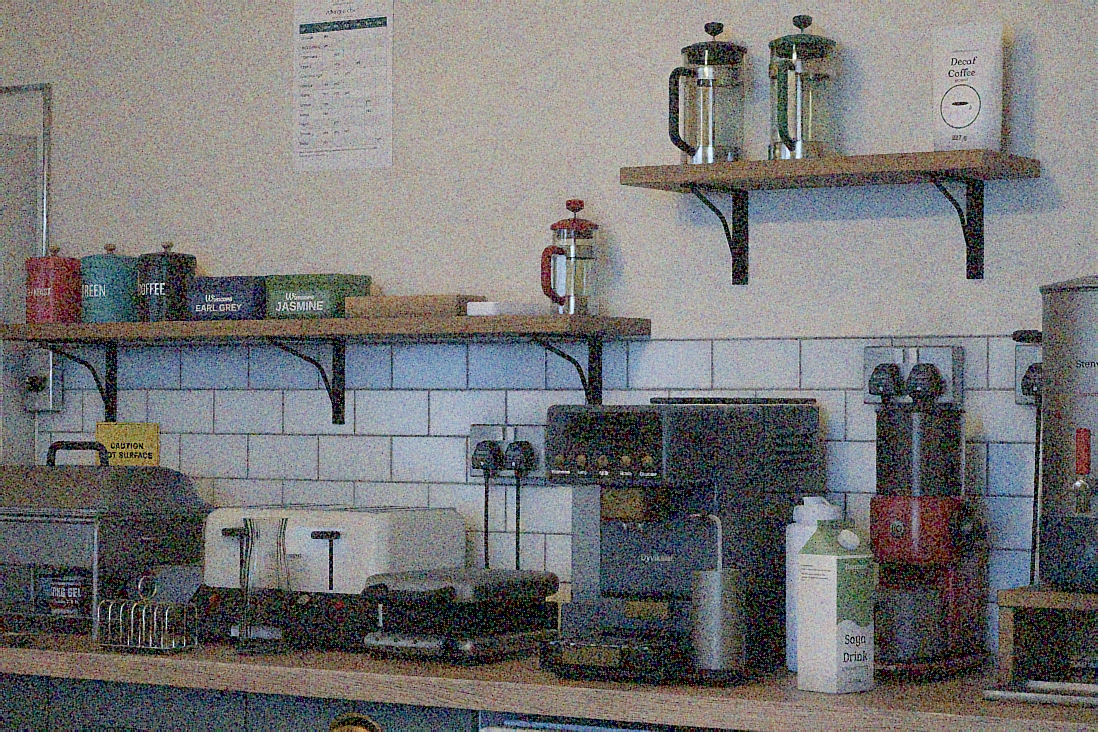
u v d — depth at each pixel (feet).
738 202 13.743
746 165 13.013
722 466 12.378
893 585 12.613
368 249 15.041
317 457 15.181
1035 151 12.915
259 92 15.476
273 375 15.360
